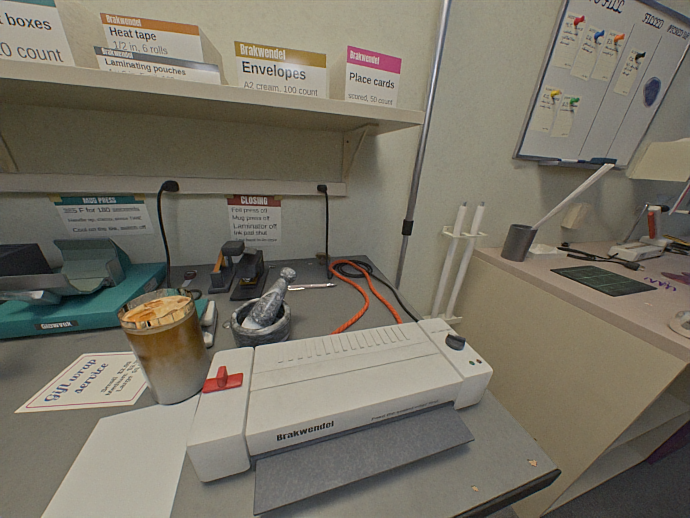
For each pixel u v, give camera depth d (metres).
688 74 0.893
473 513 0.215
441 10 0.511
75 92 0.335
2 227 0.521
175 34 0.346
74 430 0.259
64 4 0.311
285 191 0.632
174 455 0.243
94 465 0.230
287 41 0.525
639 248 0.926
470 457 0.257
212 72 0.369
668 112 0.949
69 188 0.503
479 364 0.289
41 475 0.221
